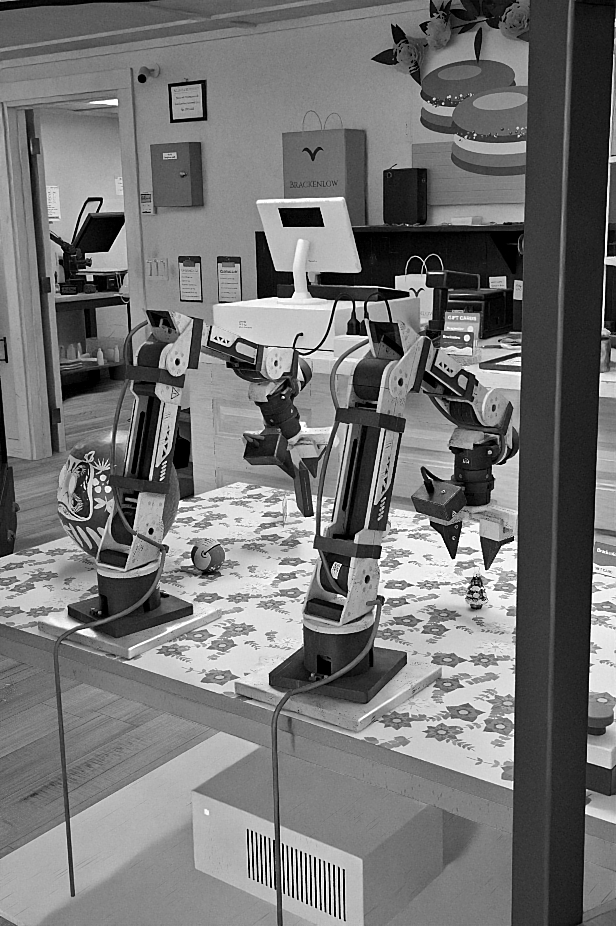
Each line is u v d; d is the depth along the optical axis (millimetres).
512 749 1309
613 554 1888
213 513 2344
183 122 5437
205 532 2208
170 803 2332
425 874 2020
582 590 437
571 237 401
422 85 4587
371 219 4895
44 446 6649
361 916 1863
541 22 395
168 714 3259
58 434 6736
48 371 6698
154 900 2011
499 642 1625
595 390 421
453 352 2554
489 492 1687
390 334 1497
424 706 1425
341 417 1465
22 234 6359
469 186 4545
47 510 5507
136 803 2336
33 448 6620
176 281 5667
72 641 1668
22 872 2108
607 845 1174
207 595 1850
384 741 1335
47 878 2086
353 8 4709
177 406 1711
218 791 2058
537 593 437
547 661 437
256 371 1894
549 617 433
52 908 1998
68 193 9266
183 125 5441
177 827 2242
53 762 2997
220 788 2068
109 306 9771
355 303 2983
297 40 4950
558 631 434
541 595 435
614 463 2364
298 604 1798
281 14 4812
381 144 4792
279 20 4965
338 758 1382
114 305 8990
